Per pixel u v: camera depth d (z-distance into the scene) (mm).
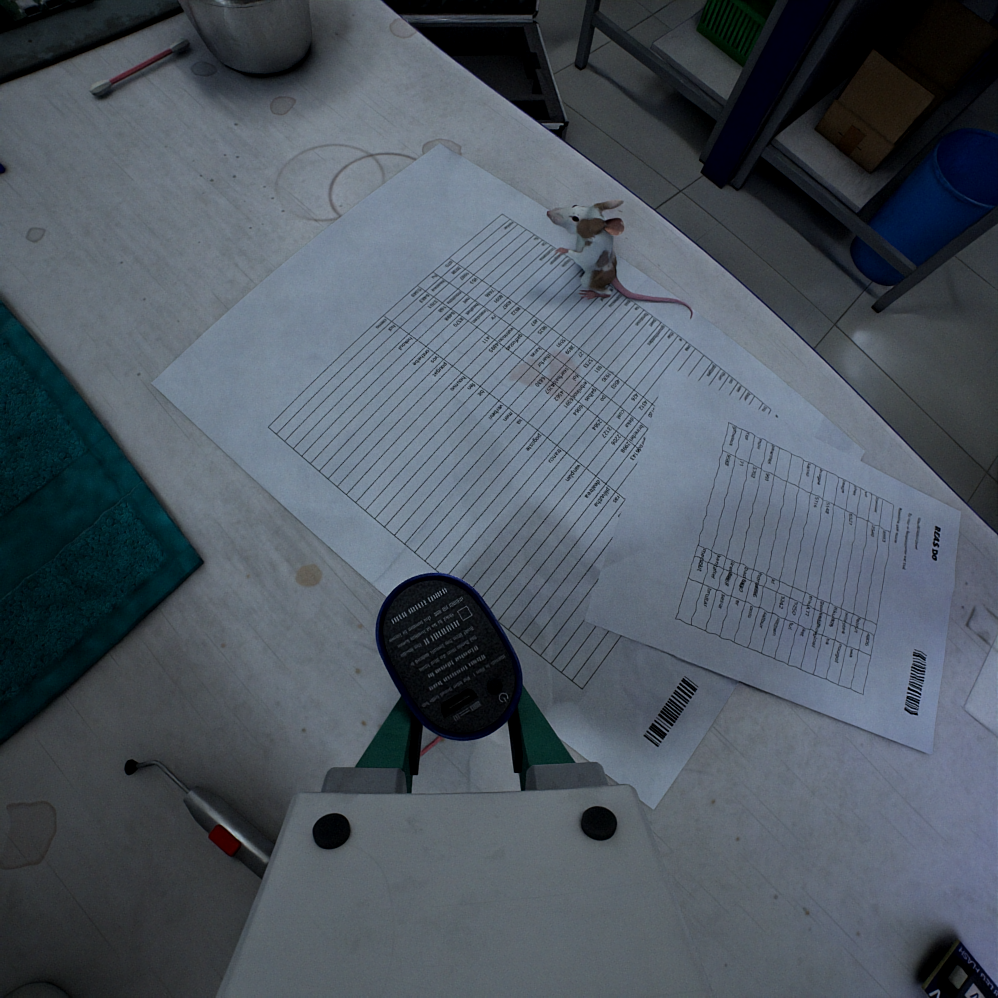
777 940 200
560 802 81
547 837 74
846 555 243
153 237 251
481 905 63
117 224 251
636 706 218
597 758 211
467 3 1233
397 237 262
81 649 197
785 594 234
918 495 256
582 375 251
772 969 197
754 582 234
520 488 235
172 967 178
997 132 1469
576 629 223
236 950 56
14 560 203
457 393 243
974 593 247
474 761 208
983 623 243
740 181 1268
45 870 182
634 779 210
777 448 252
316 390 237
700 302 271
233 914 184
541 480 237
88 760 192
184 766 195
